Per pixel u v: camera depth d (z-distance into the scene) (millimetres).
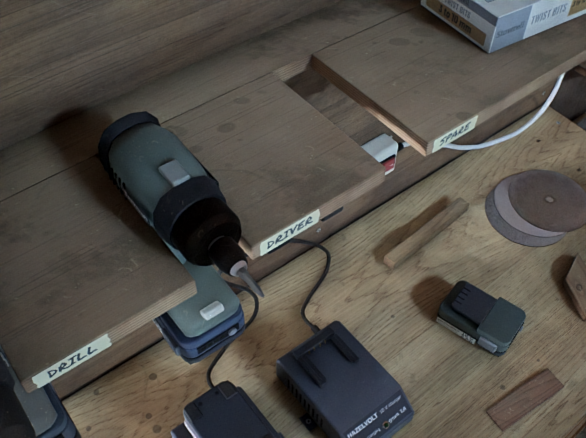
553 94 1134
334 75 638
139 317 458
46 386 568
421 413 884
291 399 898
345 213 1040
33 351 434
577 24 697
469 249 1070
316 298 1007
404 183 1105
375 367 874
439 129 581
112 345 861
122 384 910
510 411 881
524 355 942
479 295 961
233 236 480
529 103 1232
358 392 850
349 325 976
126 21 562
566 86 1343
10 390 390
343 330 911
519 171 1188
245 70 635
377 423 836
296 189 532
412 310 993
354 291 1015
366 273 1038
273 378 919
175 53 620
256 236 500
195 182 476
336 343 887
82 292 466
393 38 672
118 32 564
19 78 529
